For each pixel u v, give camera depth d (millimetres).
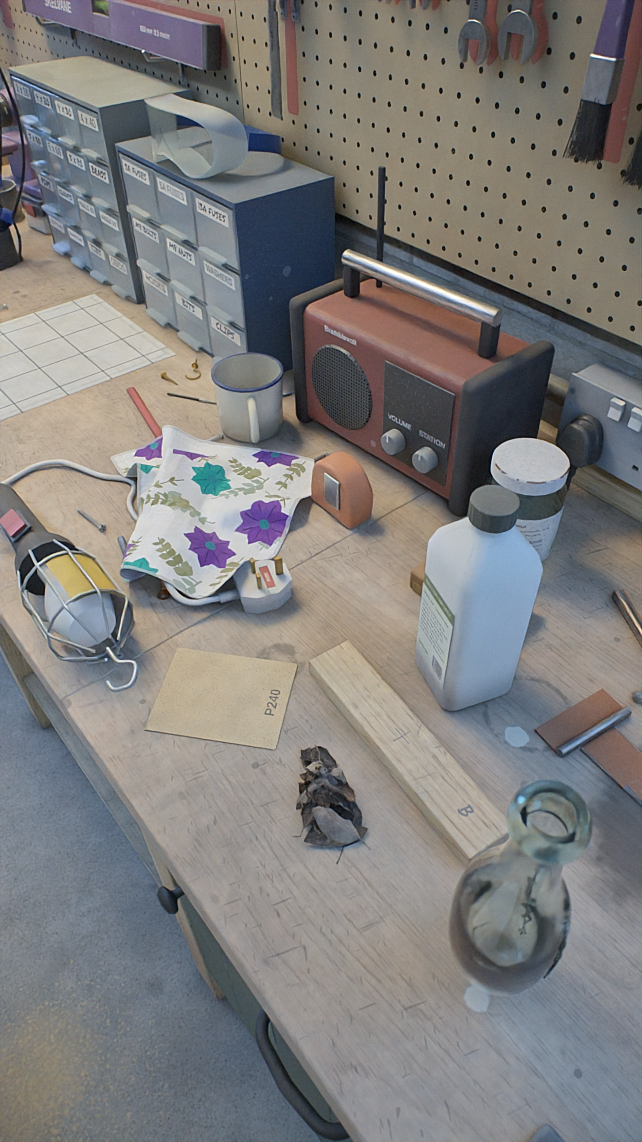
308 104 926
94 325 1164
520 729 641
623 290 712
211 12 988
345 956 514
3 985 1325
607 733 635
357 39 821
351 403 868
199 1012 1293
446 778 588
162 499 815
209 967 1136
